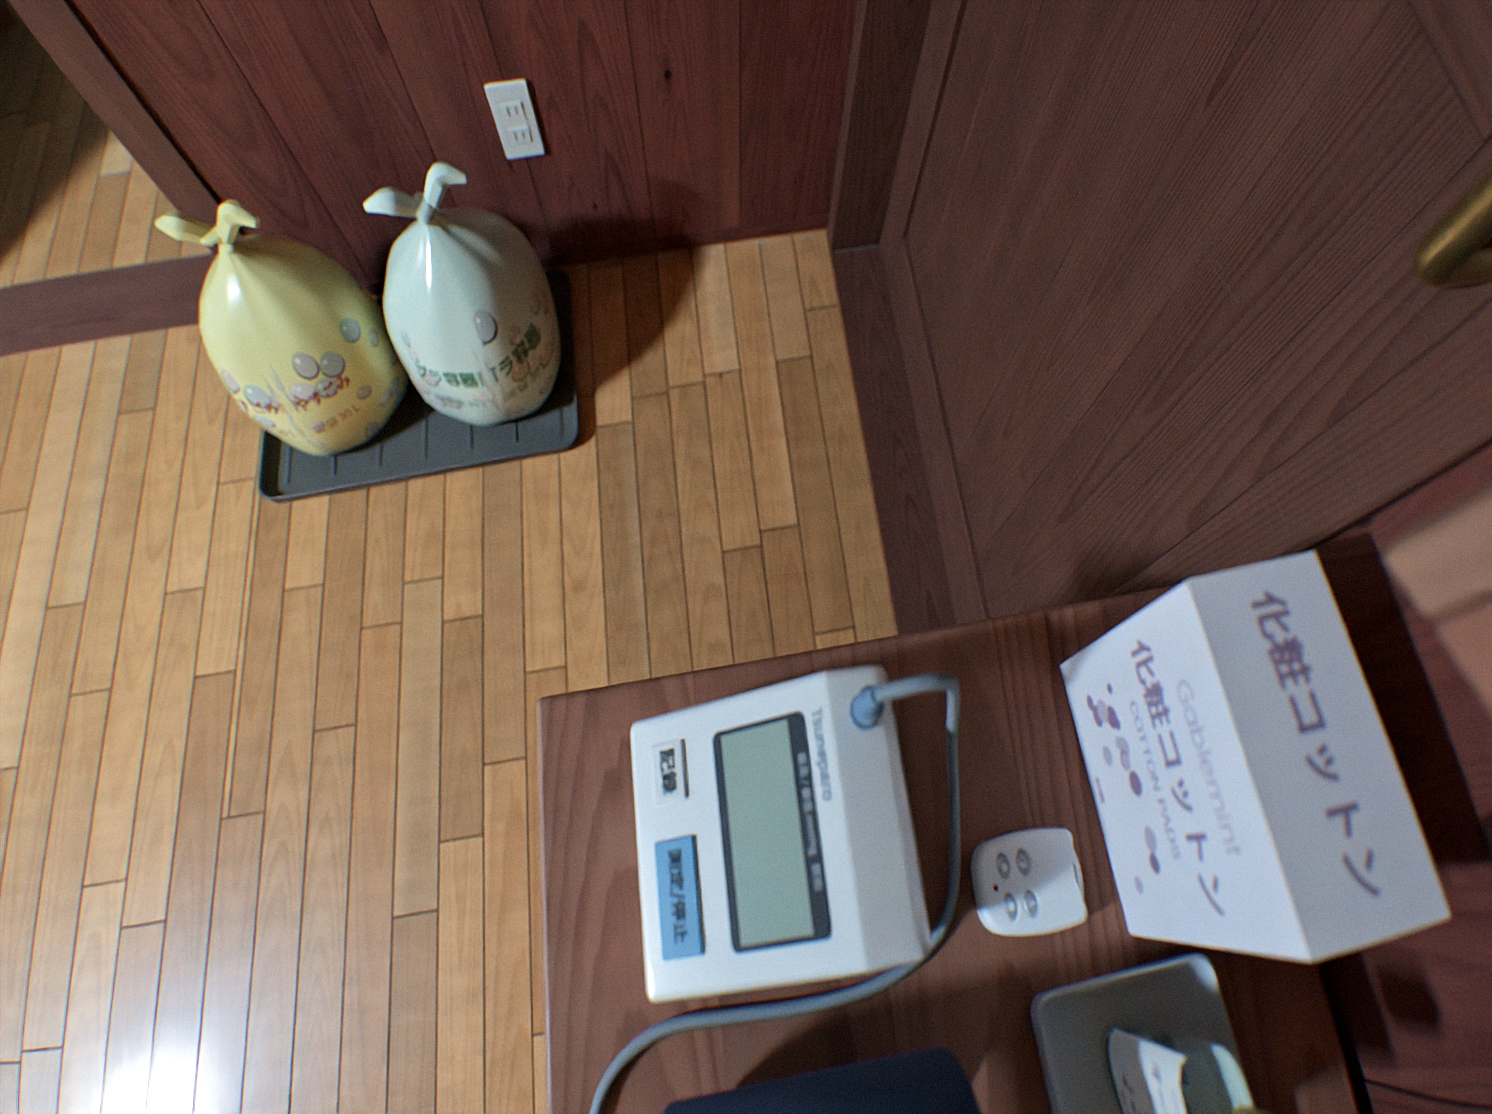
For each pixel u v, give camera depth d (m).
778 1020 0.356
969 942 0.367
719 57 1.114
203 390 1.342
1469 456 0.279
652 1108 0.345
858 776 0.320
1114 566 0.707
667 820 0.343
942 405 1.178
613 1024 0.356
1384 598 0.322
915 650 0.413
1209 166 0.540
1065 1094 0.344
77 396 1.339
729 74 1.140
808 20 1.086
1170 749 0.315
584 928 0.369
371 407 1.213
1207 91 0.534
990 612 1.064
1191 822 0.307
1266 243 0.494
